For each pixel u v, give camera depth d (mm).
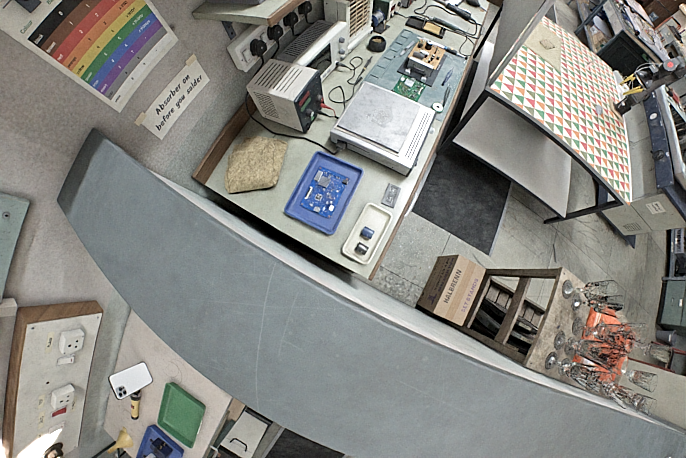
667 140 673
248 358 190
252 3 279
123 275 203
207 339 192
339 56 666
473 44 737
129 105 299
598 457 140
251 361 189
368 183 626
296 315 197
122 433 411
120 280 201
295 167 636
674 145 610
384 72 696
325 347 192
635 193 937
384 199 612
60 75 153
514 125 1256
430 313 1281
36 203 189
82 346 304
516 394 176
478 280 1039
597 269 1291
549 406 169
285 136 654
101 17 159
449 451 167
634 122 996
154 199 218
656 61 921
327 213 605
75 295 308
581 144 721
